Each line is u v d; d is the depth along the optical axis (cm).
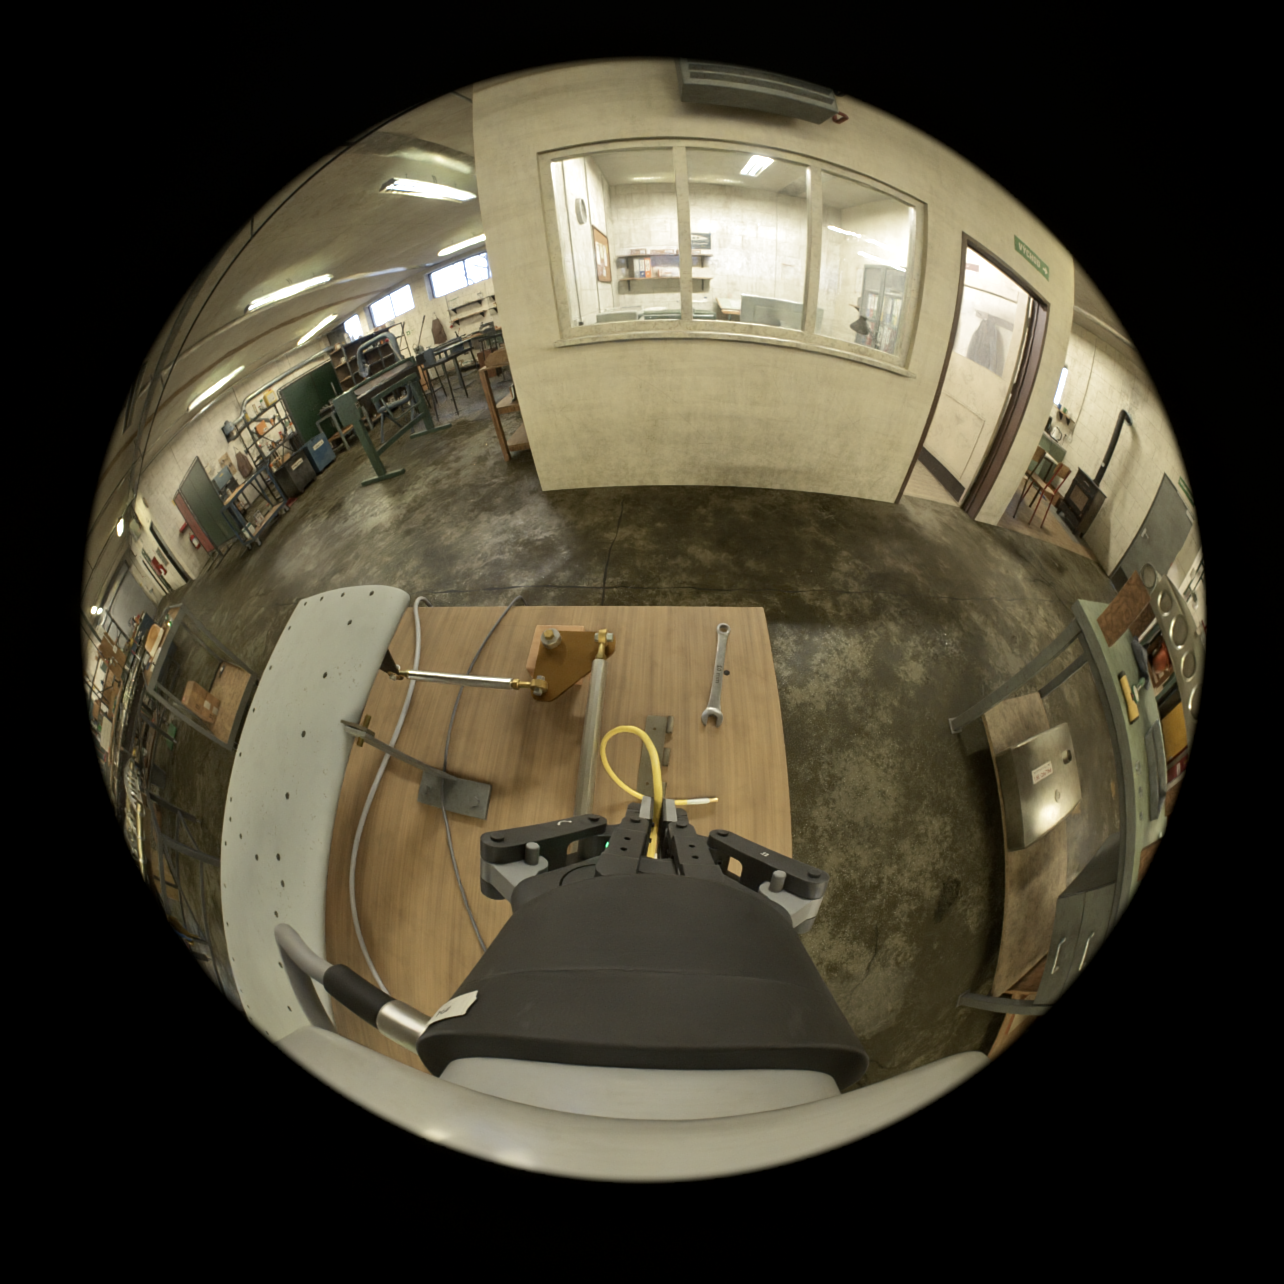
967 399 149.1
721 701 37.2
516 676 40.4
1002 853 62.1
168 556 212.1
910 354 110.1
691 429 172.4
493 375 490.9
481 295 492.6
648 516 185.3
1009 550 164.6
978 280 68.1
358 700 22.5
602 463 193.3
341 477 307.8
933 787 89.1
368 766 32.8
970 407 149.2
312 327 333.2
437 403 433.8
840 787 96.7
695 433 174.3
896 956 53.6
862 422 151.8
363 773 32.1
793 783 100.0
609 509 191.5
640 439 179.5
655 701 37.7
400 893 23.6
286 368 383.2
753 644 41.3
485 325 368.5
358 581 175.1
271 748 17.7
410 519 209.8
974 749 93.2
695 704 37.2
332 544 209.1
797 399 149.4
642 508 190.2
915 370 115.8
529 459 241.7
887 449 161.6
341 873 23.4
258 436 227.6
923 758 96.7
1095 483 129.3
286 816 14.2
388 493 244.5
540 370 144.7
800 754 105.7
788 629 136.5
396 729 35.3
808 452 174.9
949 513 188.2
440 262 394.0
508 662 41.6
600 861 8.6
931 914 59.4
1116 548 118.8
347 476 303.4
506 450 236.5
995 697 78.3
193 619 67.9
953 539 170.0
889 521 179.4
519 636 43.9
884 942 58.9
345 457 363.8
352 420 206.6
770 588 150.2
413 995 15.2
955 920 53.6
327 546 208.9
